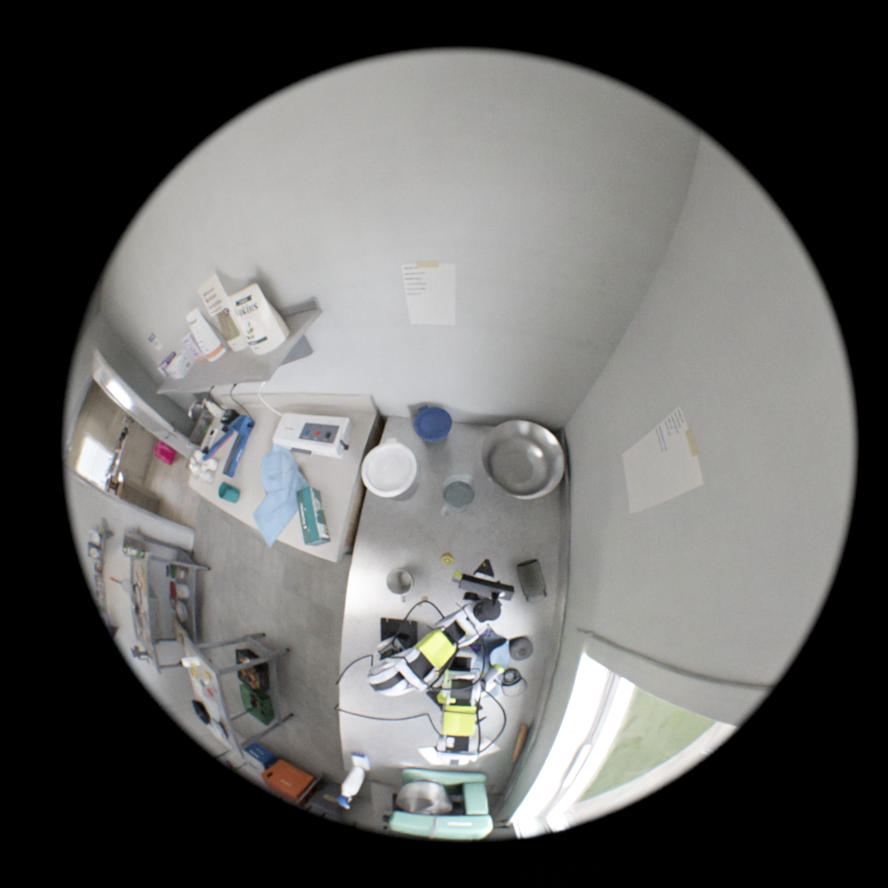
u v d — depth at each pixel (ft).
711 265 0.398
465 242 1.091
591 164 0.405
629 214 0.609
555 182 0.601
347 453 2.705
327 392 2.767
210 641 2.305
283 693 2.291
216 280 0.731
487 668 1.658
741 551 0.351
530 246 1.048
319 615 3.888
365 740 0.927
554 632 1.781
